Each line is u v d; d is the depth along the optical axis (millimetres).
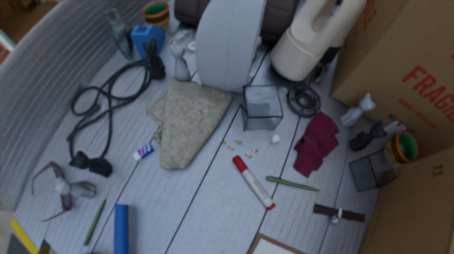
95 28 433
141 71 511
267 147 428
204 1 504
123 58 530
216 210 371
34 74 314
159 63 462
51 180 371
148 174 396
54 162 371
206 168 406
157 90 482
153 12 576
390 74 317
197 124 402
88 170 390
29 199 342
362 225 353
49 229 320
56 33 327
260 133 442
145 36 438
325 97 489
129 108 458
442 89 248
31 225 315
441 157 228
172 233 348
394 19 228
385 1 272
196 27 586
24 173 351
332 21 317
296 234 351
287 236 350
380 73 333
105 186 379
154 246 335
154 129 439
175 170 402
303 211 371
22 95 299
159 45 521
